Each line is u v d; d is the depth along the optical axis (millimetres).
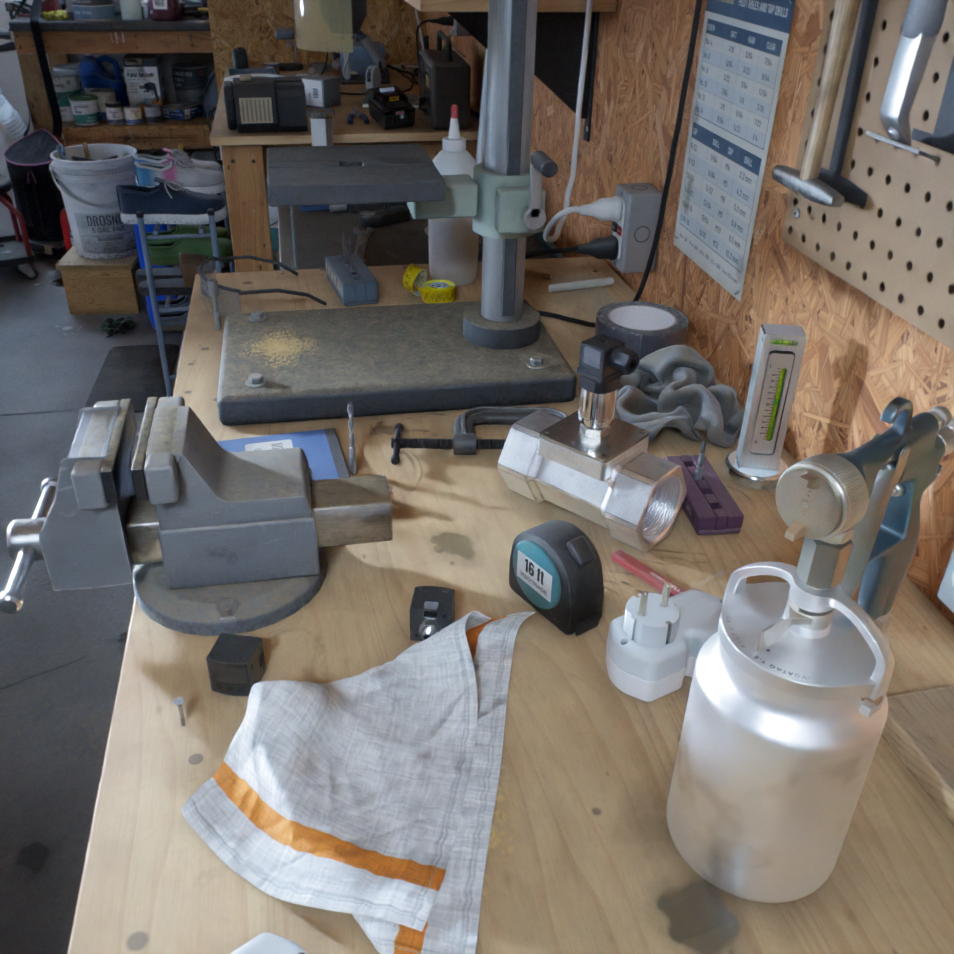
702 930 493
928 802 567
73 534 662
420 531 805
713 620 645
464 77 2067
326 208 1793
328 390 962
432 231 1304
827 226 798
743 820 477
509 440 825
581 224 1558
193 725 611
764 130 936
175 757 588
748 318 1006
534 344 1069
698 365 1001
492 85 937
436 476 884
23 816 1620
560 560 668
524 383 995
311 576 726
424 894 502
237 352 1036
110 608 2102
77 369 3175
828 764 448
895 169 703
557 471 801
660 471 759
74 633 2028
